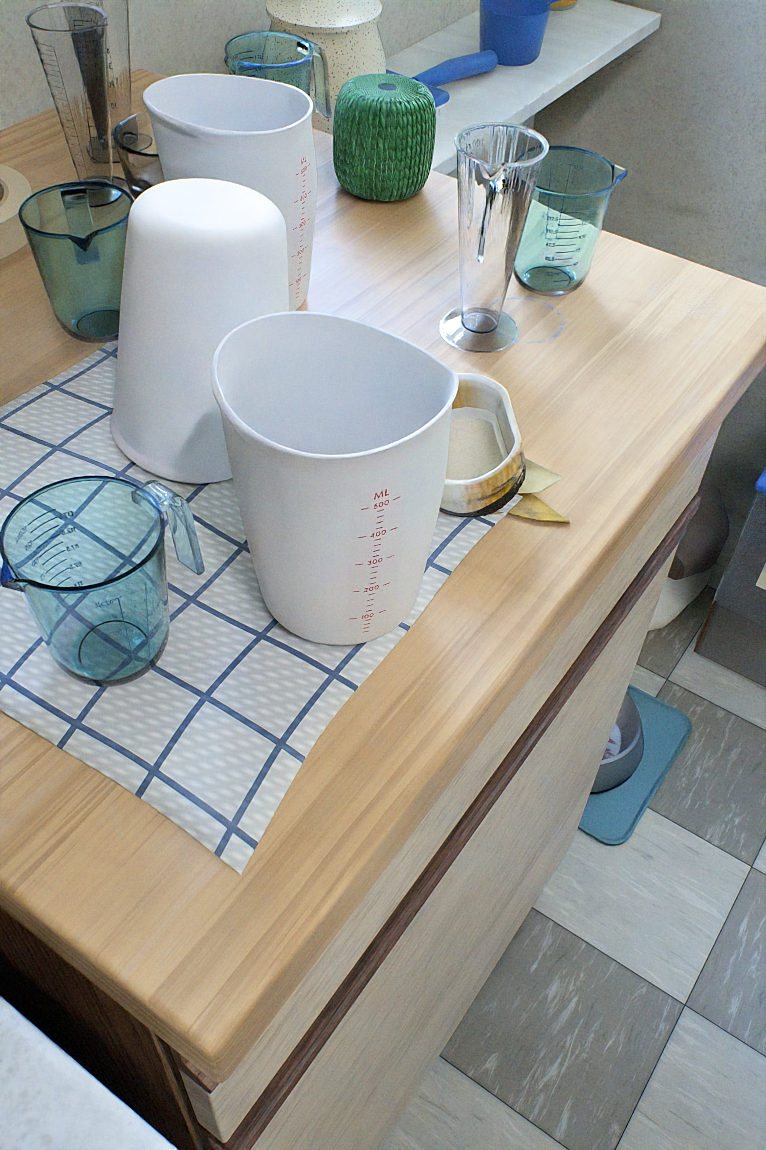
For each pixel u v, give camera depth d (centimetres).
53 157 80.2
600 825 143.3
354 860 40.8
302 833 41.6
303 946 38.8
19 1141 32.8
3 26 79.7
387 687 46.6
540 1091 120.0
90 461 56.2
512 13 125.4
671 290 70.1
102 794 42.4
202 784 42.8
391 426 47.0
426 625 49.2
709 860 140.7
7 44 80.6
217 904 39.4
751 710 158.1
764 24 137.0
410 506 41.1
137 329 50.9
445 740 44.8
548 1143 116.3
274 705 45.6
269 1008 38.8
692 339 66.3
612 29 132.4
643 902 136.3
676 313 68.2
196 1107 48.5
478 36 129.2
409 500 40.8
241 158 55.6
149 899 39.4
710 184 154.3
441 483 42.8
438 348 64.6
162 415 52.8
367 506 39.7
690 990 128.6
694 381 63.2
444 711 45.9
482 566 52.0
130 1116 33.6
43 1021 59.0
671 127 152.5
